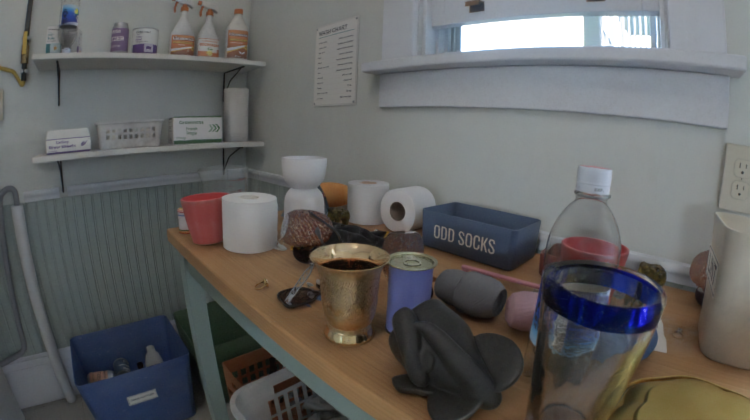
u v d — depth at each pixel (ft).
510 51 2.210
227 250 2.237
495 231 2.079
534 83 2.294
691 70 1.532
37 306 3.283
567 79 2.125
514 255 2.038
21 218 3.073
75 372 3.116
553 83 2.199
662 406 0.782
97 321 4.091
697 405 0.744
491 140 2.660
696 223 1.695
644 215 1.937
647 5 1.781
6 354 3.037
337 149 3.921
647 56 1.606
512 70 2.391
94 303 4.042
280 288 1.751
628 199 2.003
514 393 1.025
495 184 2.688
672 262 1.788
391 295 1.359
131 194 4.293
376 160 3.533
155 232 4.633
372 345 1.309
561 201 2.338
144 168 4.388
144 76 4.122
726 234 0.970
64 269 3.687
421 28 2.983
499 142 2.615
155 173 4.519
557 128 2.286
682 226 1.762
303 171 2.434
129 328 4.268
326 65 3.861
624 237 2.046
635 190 1.963
